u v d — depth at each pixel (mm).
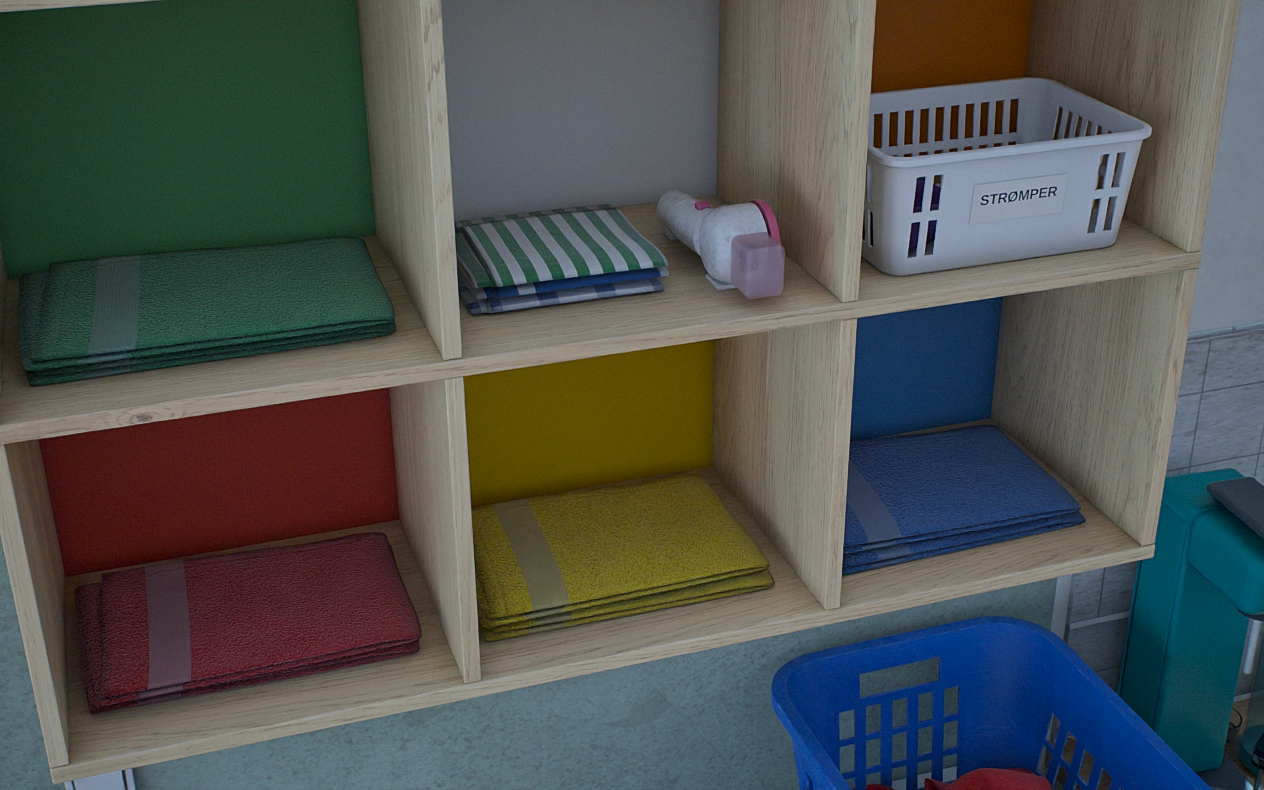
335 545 1498
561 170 1487
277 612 1397
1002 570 1496
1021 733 1880
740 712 1856
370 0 1293
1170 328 1438
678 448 1659
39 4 1013
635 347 1258
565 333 1256
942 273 1362
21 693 1548
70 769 1254
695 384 1633
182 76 1342
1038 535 1551
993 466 1624
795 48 1320
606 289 1317
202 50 1338
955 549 1524
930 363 1718
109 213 1370
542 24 1423
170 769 1639
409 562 1517
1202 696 1893
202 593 1422
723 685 1830
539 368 1567
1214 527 1739
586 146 1485
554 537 1502
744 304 1305
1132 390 1508
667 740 1838
